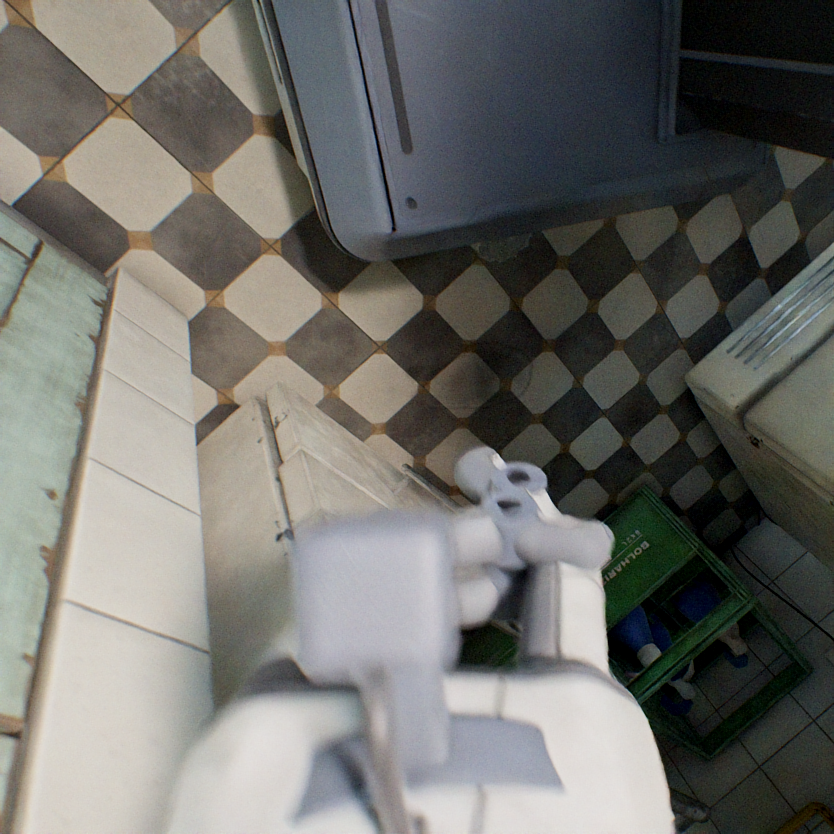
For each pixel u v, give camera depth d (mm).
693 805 721
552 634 158
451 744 105
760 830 1313
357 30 548
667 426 1346
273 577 614
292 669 133
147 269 797
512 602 195
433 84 594
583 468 1305
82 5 653
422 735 99
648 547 1316
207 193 782
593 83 655
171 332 756
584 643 157
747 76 588
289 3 558
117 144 722
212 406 919
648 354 1220
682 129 704
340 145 617
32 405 458
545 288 1050
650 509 1365
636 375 1235
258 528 676
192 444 596
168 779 320
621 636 1283
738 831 1332
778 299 1211
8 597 329
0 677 295
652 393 1278
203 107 737
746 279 1227
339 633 73
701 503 1538
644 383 1254
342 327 940
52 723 293
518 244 990
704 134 731
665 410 1319
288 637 141
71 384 517
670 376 1275
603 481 1351
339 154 624
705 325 1243
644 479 1403
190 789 115
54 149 701
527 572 196
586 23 623
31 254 627
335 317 928
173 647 388
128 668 350
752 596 1137
